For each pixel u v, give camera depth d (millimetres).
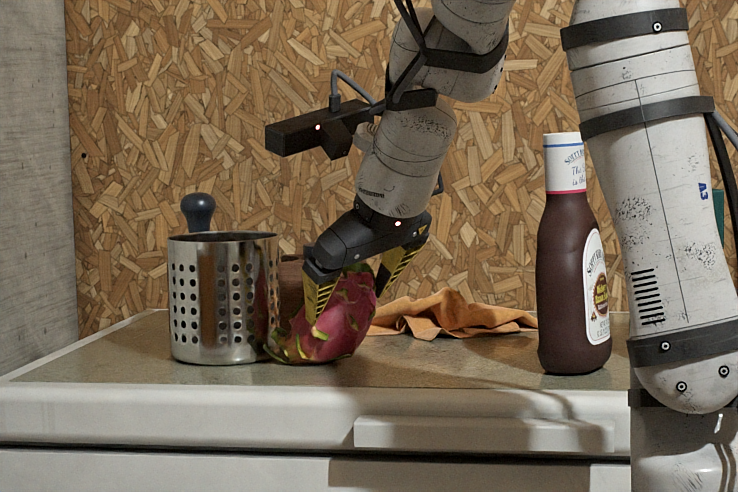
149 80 2144
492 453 1502
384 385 1534
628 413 1449
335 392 1514
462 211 2081
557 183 1564
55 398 1559
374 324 1844
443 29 1398
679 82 1148
